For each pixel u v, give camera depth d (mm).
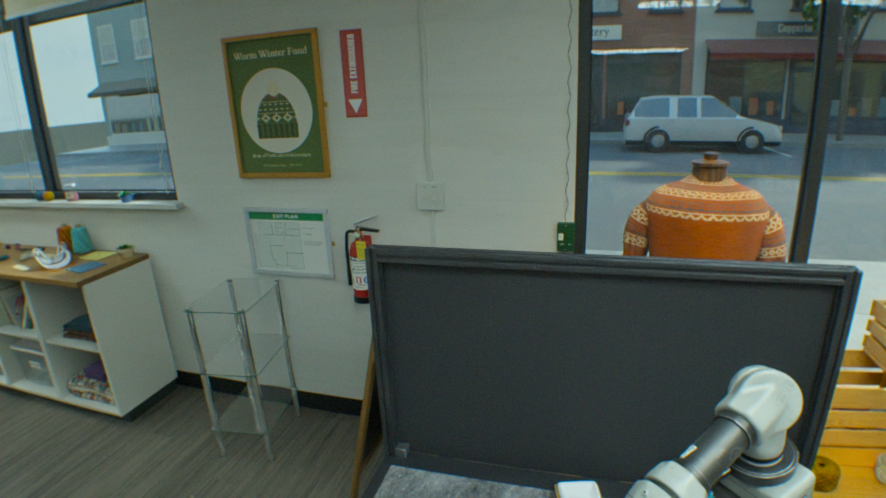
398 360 1208
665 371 1033
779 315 935
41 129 2771
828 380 921
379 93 2076
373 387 1901
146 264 2670
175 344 2866
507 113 1960
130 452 2351
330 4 2018
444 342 1158
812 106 1715
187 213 2547
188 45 2254
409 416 1251
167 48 2290
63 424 2560
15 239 3031
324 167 2226
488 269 1073
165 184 2467
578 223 2047
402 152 2127
